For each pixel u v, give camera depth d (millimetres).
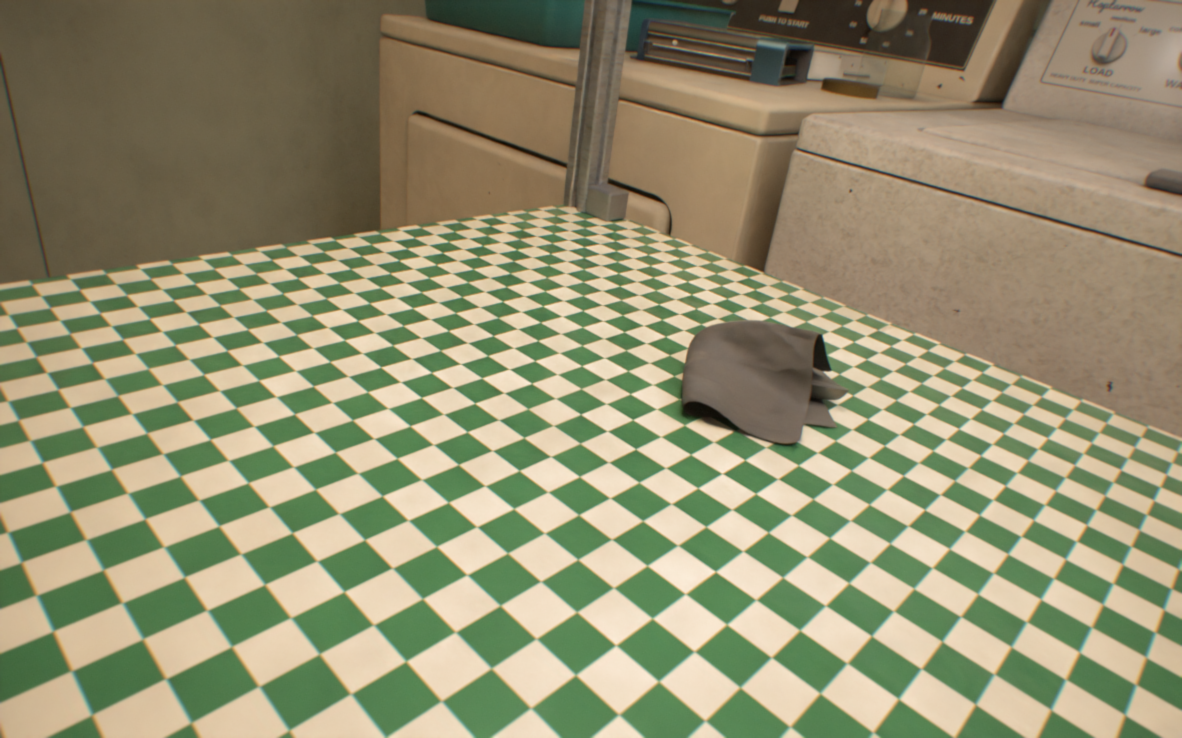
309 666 227
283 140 1554
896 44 1128
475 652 240
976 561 316
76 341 379
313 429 338
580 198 708
